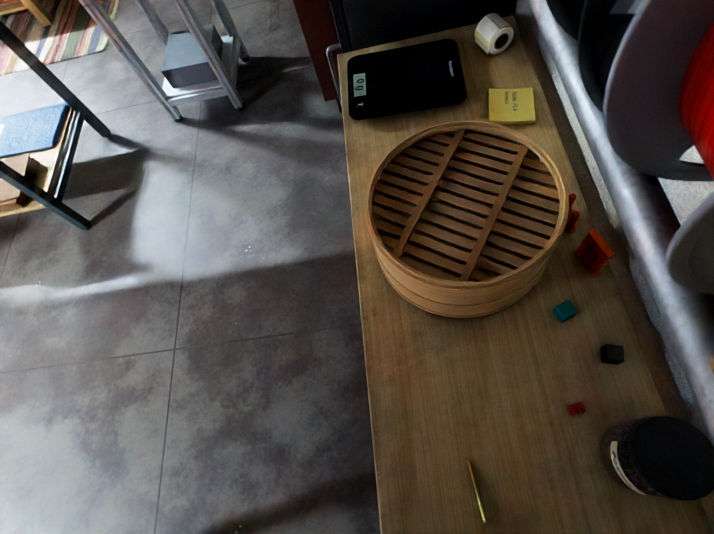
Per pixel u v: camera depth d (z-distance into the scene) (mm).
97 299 1769
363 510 1262
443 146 593
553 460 509
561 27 258
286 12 2355
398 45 862
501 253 510
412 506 516
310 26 1558
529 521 488
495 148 611
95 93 2368
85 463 1482
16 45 1694
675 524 463
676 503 470
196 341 1601
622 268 617
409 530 506
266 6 2413
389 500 524
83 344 1689
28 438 1562
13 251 1975
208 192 1904
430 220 547
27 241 1985
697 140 155
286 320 1569
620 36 171
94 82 2413
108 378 1605
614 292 578
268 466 1365
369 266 664
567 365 551
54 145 1893
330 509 1280
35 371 1678
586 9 158
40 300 1823
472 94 772
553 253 617
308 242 1694
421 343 598
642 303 577
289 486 1328
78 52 2562
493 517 496
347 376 1439
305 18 1529
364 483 1292
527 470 510
